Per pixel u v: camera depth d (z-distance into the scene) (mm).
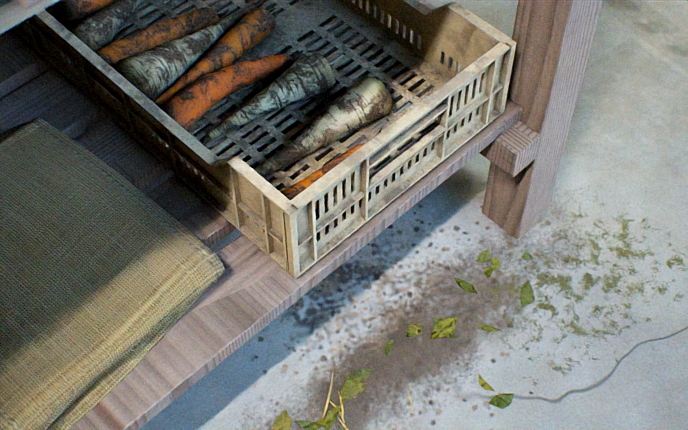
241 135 1071
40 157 1015
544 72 1052
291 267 960
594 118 1397
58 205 975
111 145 1079
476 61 1001
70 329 900
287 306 982
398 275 1246
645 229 1288
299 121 1083
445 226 1290
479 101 1048
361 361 1176
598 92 1426
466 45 1062
